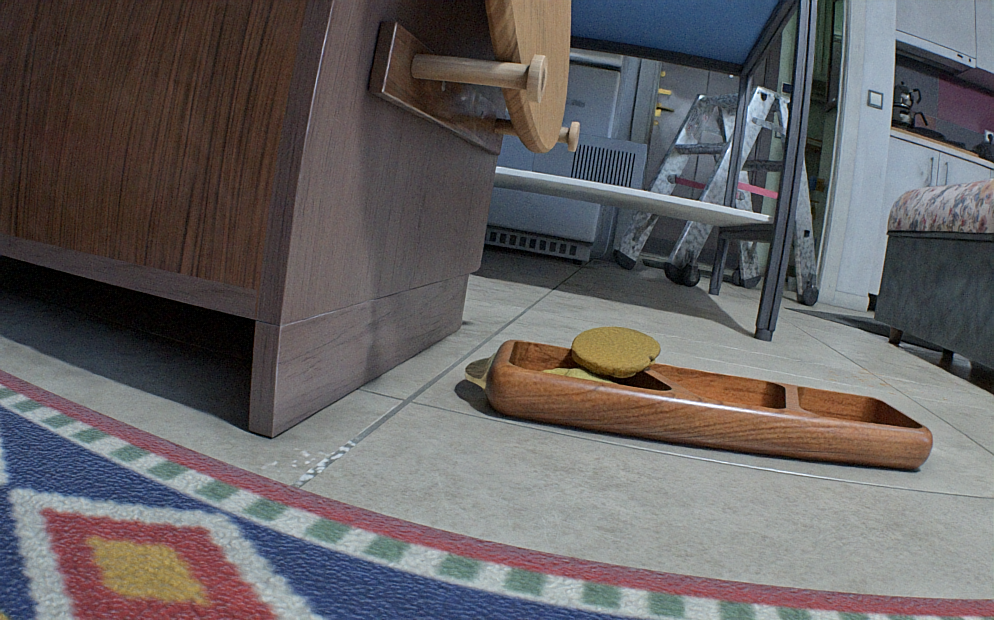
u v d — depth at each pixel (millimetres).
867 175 2759
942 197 1349
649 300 1580
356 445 399
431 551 276
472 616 231
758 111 2283
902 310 1522
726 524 362
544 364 616
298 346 396
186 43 362
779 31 1497
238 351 552
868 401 602
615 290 1684
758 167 2604
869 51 2682
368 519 294
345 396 490
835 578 300
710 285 2116
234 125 361
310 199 376
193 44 361
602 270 2340
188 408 396
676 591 268
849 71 2699
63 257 396
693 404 494
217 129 363
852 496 426
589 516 353
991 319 1043
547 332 914
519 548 292
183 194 372
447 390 555
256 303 370
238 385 463
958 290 1209
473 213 784
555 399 496
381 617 219
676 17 1698
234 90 359
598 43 2104
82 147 384
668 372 611
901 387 923
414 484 359
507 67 442
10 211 405
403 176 525
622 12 1758
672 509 377
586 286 1659
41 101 389
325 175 388
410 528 294
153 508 252
